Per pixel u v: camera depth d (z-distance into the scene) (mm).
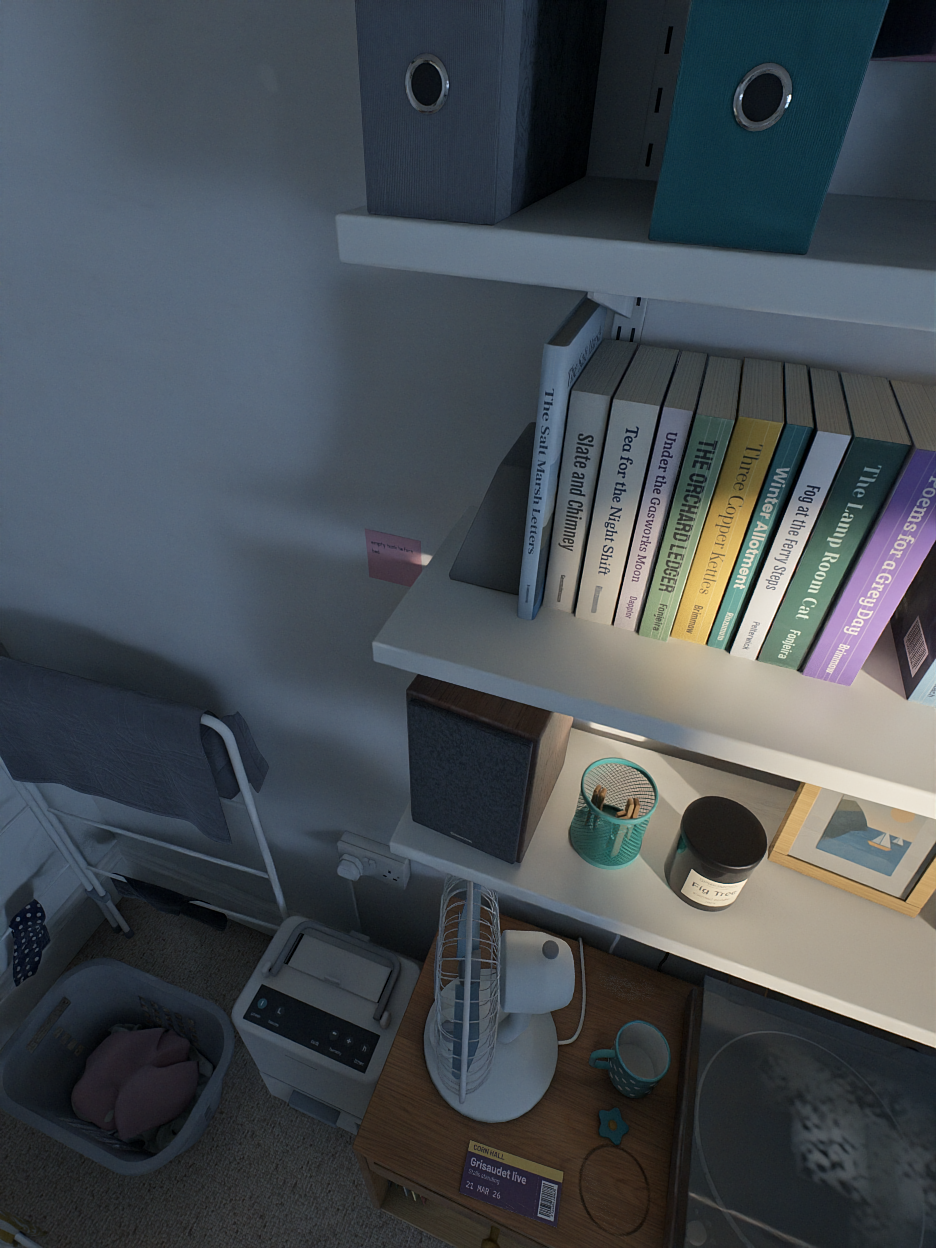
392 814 1224
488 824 697
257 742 1235
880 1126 902
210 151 609
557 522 537
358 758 1148
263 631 1022
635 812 719
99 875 1776
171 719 1010
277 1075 1332
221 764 1119
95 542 1032
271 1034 1185
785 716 500
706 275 310
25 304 793
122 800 1222
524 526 555
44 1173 1414
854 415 445
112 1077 1455
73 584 1126
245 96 570
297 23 525
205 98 582
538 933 904
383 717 1050
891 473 424
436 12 291
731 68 269
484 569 598
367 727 1082
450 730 629
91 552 1052
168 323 739
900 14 327
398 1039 1078
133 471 905
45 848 1592
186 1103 1436
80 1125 1394
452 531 687
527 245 329
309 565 897
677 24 441
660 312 561
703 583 524
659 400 457
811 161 278
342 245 361
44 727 1127
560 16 355
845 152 460
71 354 816
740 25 261
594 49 436
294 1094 1353
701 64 272
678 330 564
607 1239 900
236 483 851
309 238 626
